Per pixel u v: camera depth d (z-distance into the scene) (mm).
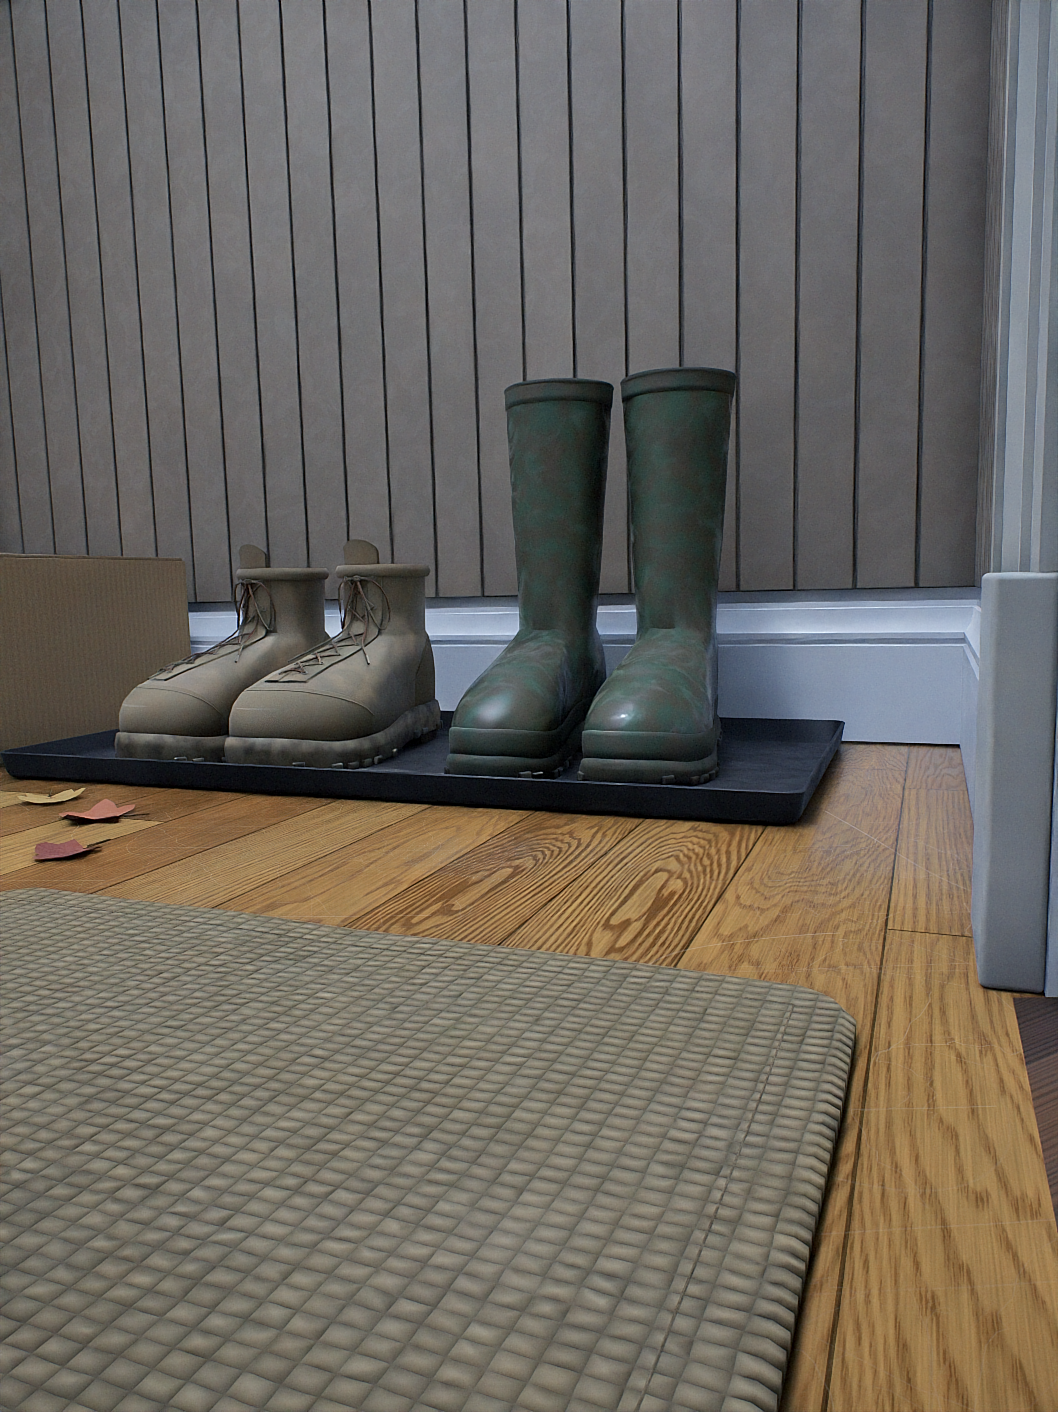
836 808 730
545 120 1054
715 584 918
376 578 1004
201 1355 208
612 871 585
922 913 499
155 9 1208
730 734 1035
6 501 1390
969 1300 233
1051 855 390
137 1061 339
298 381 1201
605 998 380
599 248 1050
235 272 1212
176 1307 223
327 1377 201
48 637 1047
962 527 958
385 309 1147
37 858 640
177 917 488
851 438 984
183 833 704
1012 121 413
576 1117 297
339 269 1162
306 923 477
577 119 1042
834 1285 239
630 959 448
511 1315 217
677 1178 266
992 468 699
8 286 1341
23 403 1357
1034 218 389
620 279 1046
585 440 921
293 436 1212
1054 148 362
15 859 645
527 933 485
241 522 1254
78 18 1249
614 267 1047
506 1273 230
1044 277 369
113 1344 213
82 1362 208
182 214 1229
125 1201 262
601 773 773
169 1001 388
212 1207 258
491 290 1099
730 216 999
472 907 526
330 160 1151
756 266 996
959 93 914
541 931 487
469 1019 365
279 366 1207
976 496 951
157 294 1257
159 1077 327
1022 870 395
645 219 1030
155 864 625
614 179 1036
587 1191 262
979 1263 245
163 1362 207
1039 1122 307
